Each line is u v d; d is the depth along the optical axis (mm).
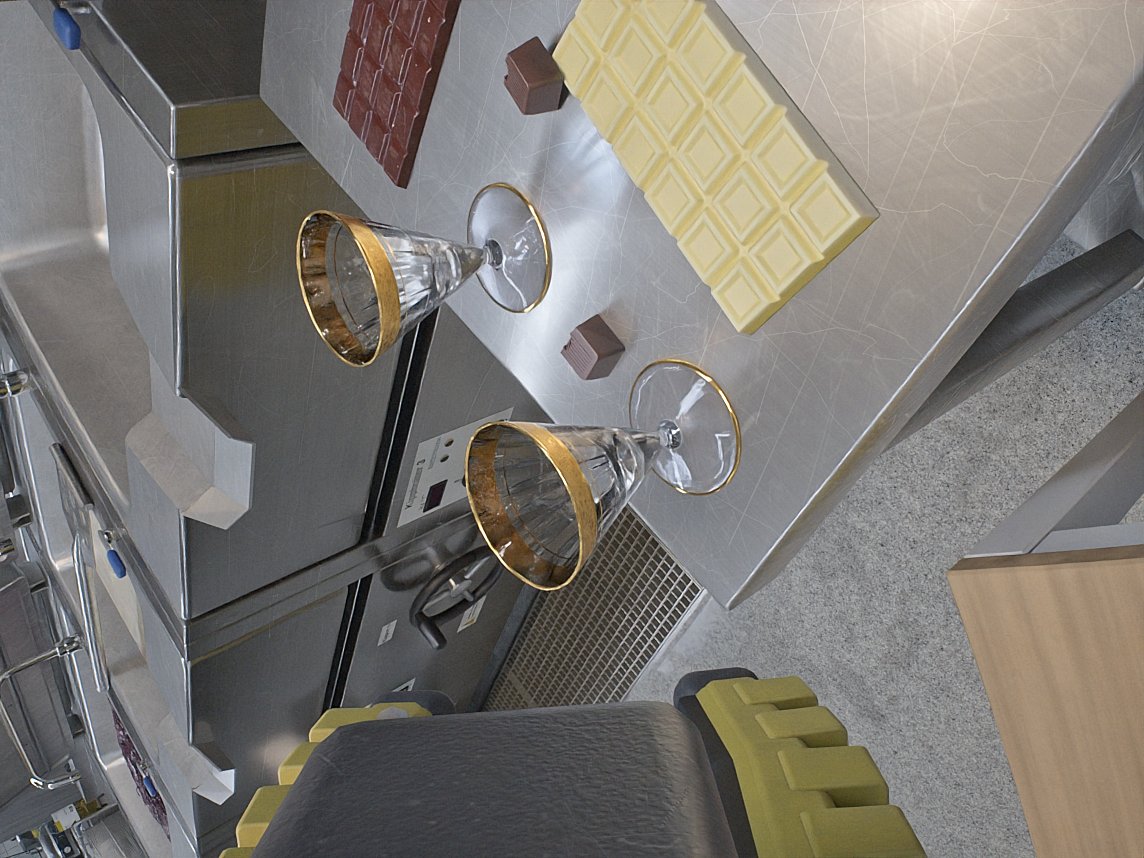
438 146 483
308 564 1251
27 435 1713
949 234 294
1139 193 792
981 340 575
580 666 2187
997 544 376
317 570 1281
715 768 114
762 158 329
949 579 367
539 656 2313
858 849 91
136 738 1893
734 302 361
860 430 344
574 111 401
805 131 315
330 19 520
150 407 1318
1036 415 1155
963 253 293
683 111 348
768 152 327
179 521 997
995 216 281
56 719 2661
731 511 410
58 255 1455
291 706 1580
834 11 297
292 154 740
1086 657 333
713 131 340
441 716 52
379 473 1279
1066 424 1131
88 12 711
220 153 704
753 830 100
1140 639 315
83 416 1271
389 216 543
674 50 344
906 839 92
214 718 1409
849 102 304
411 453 1215
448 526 1468
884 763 1549
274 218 772
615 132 379
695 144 350
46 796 3755
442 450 1265
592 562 2003
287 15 554
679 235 372
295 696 1560
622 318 421
